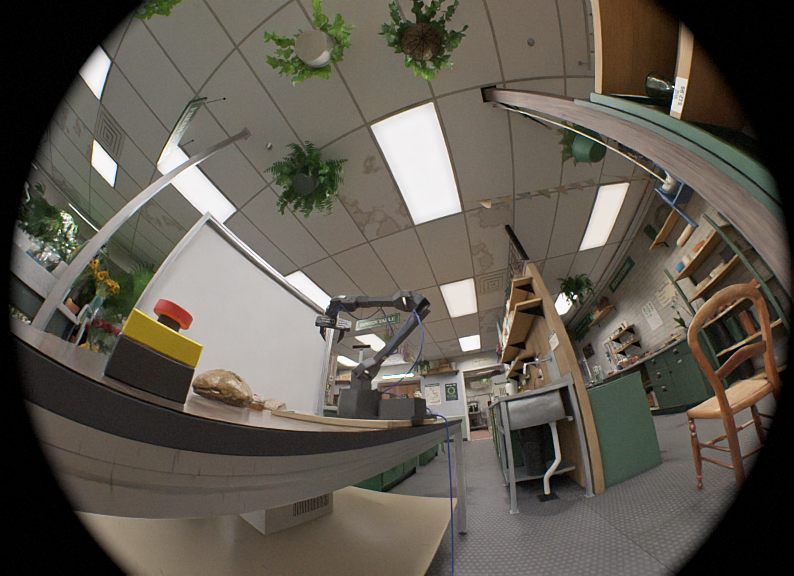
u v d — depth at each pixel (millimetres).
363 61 901
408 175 1737
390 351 601
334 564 291
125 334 64
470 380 9582
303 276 2932
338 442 177
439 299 3532
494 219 2142
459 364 6196
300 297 1697
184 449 57
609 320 3163
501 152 1492
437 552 532
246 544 264
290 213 2016
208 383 341
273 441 114
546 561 293
